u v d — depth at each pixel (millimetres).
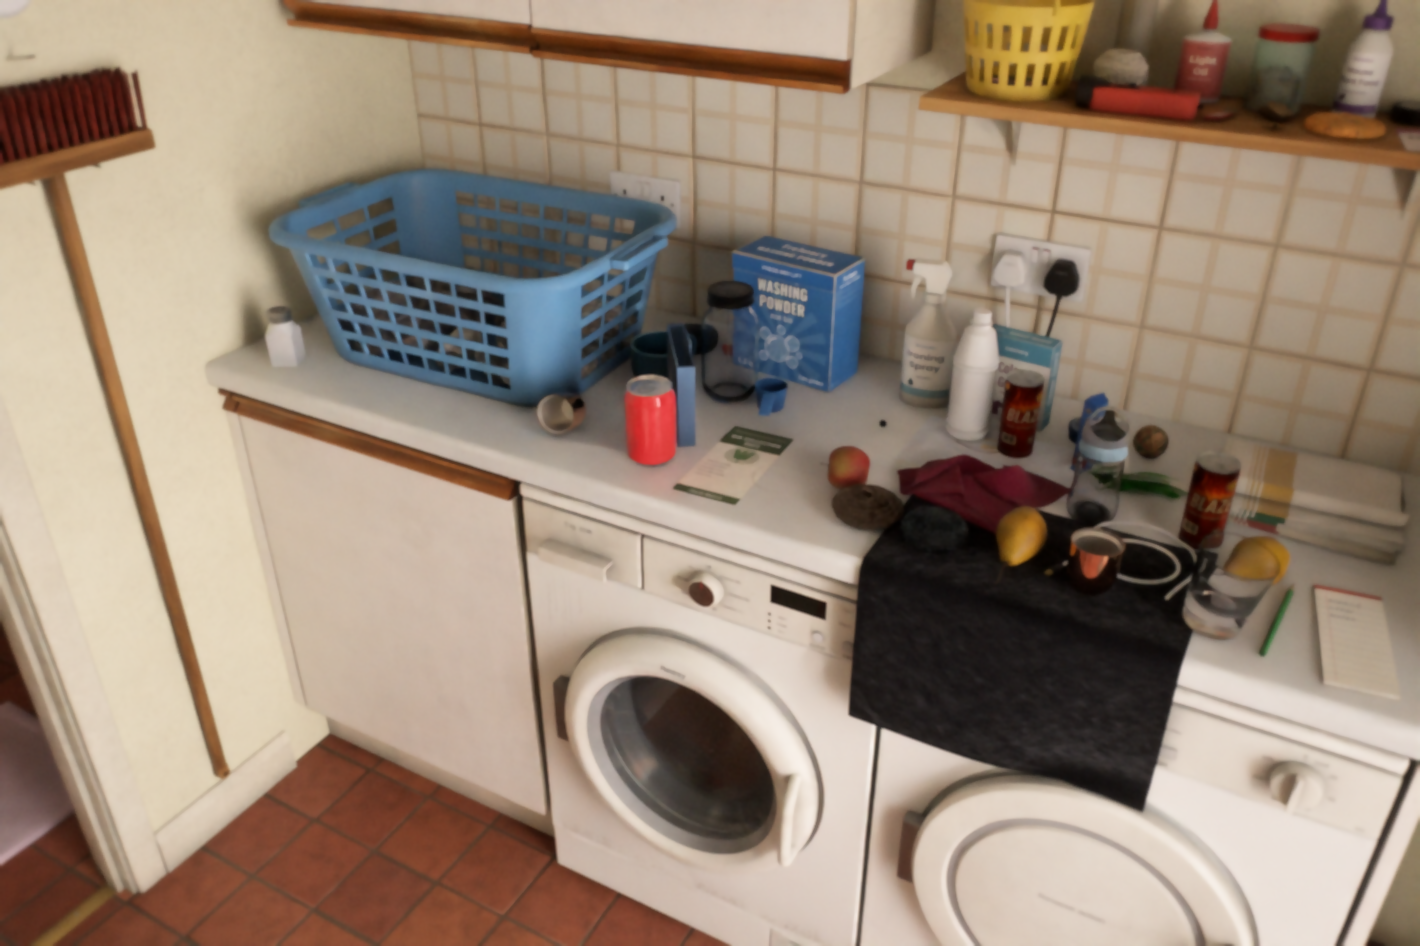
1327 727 1247
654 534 1651
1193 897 1426
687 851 1877
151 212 1814
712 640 1692
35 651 1854
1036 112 1492
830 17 1456
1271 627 1339
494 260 2337
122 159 1749
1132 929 1499
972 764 1552
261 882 2151
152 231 1823
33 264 1669
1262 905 1423
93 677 1914
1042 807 1481
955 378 1702
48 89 1567
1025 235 1778
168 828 2146
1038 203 1746
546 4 1650
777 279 1844
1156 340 1751
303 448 1968
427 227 2165
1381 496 1525
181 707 2113
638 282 2014
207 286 1939
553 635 1869
